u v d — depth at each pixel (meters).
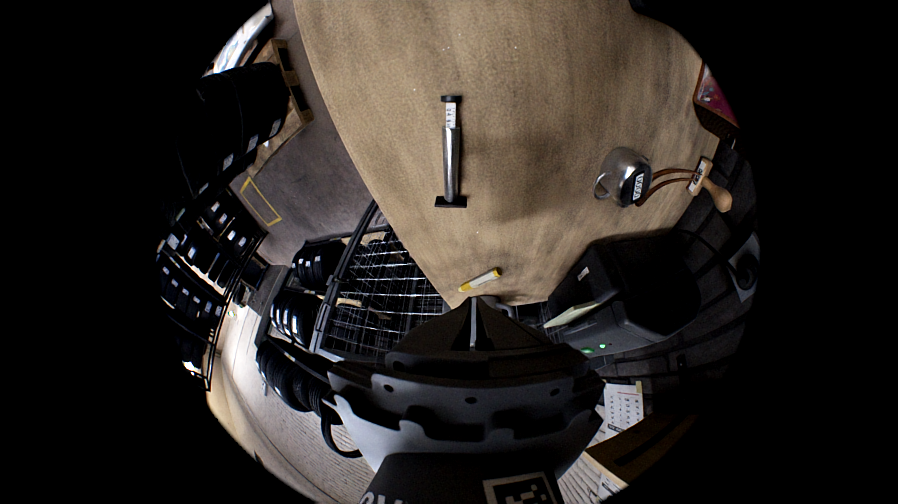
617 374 0.247
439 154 0.107
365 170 0.113
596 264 0.158
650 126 0.058
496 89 0.072
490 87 0.071
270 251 2.185
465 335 0.071
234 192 0.965
